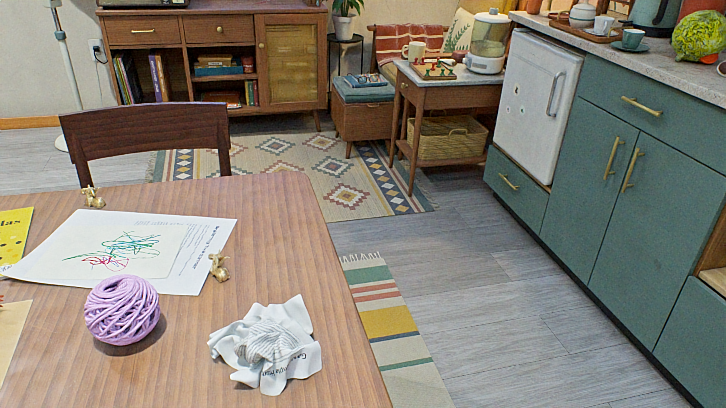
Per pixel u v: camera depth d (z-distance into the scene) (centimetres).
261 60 279.7
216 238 87.1
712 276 137.1
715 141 128.2
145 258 81.6
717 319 132.8
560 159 189.6
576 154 180.5
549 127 192.3
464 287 194.2
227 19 266.5
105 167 267.4
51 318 69.7
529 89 202.4
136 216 92.1
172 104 127.3
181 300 73.7
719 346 133.0
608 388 155.7
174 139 132.0
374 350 165.0
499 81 229.3
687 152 136.4
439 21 339.3
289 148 294.3
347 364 64.7
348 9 301.8
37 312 70.6
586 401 151.3
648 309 155.4
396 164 281.4
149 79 309.0
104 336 62.5
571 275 200.6
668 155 142.4
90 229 88.0
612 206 165.8
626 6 210.0
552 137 191.1
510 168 224.5
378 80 278.6
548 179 198.3
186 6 266.8
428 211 240.3
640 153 150.2
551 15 197.2
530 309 184.9
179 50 305.0
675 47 147.9
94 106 311.2
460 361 162.8
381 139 309.9
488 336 172.6
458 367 160.7
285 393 60.6
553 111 188.9
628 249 160.9
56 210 93.0
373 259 206.6
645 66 145.0
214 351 63.3
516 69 209.9
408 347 166.6
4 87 293.5
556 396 152.5
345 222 230.2
